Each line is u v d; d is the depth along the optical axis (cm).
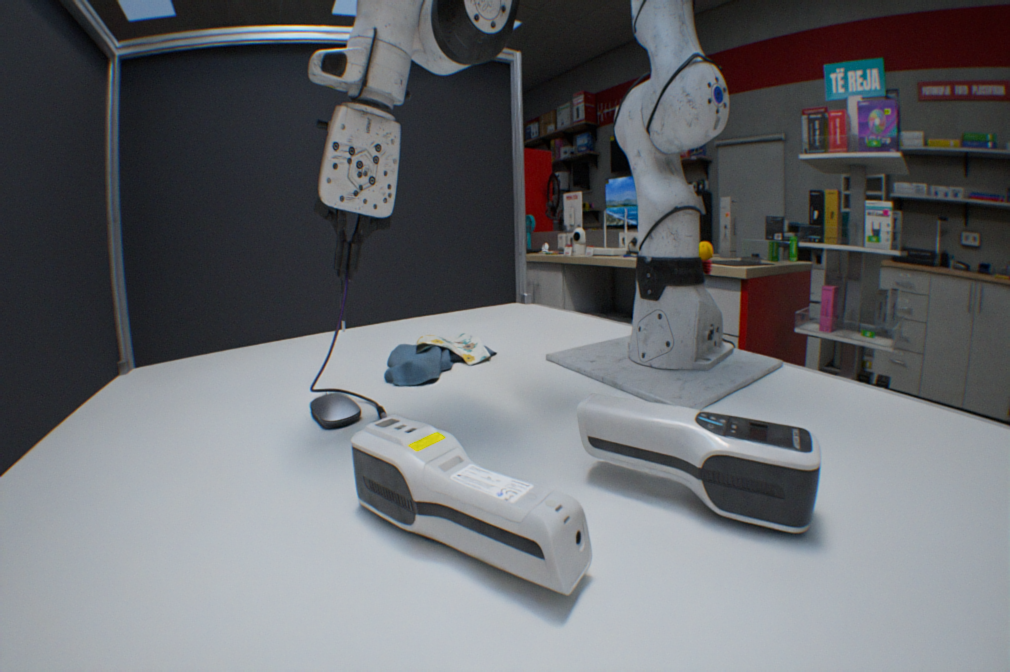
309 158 103.4
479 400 59.4
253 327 101.1
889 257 291.0
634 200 550.7
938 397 225.4
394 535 31.7
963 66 198.6
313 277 108.6
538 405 56.8
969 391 201.9
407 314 125.0
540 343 89.3
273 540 30.0
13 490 28.4
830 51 306.2
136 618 19.8
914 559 21.3
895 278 251.2
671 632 21.8
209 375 75.7
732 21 392.1
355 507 35.1
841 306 143.7
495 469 41.3
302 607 24.0
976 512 22.6
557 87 669.6
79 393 56.9
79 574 21.4
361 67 43.5
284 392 64.8
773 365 63.8
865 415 44.3
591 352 76.8
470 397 60.7
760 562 25.6
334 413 51.2
